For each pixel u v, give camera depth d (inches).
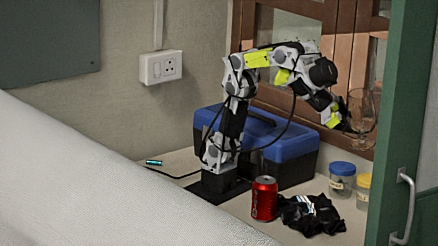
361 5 93.92
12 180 26.65
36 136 26.77
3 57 91.13
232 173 97.17
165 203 22.56
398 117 70.32
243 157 100.81
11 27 90.71
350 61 96.72
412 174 73.69
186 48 107.98
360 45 95.14
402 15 66.99
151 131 108.26
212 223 21.41
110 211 23.52
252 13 106.82
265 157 98.07
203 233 21.34
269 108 107.95
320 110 87.35
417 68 69.80
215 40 110.71
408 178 71.99
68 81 98.13
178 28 106.21
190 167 104.14
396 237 75.00
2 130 27.78
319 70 83.95
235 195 97.02
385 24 92.05
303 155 99.48
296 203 93.37
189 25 107.20
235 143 95.80
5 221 26.82
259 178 91.75
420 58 69.64
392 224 74.24
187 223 21.79
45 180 25.66
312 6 99.26
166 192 22.88
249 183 99.67
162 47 105.47
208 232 21.28
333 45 98.05
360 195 94.47
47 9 92.85
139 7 101.49
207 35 109.58
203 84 111.60
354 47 95.83
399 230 75.07
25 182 26.20
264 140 97.86
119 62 101.96
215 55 111.47
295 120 104.97
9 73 92.15
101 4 97.95
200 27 108.44
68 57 96.35
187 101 110.68
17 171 26.60
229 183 97.51
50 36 94.07
